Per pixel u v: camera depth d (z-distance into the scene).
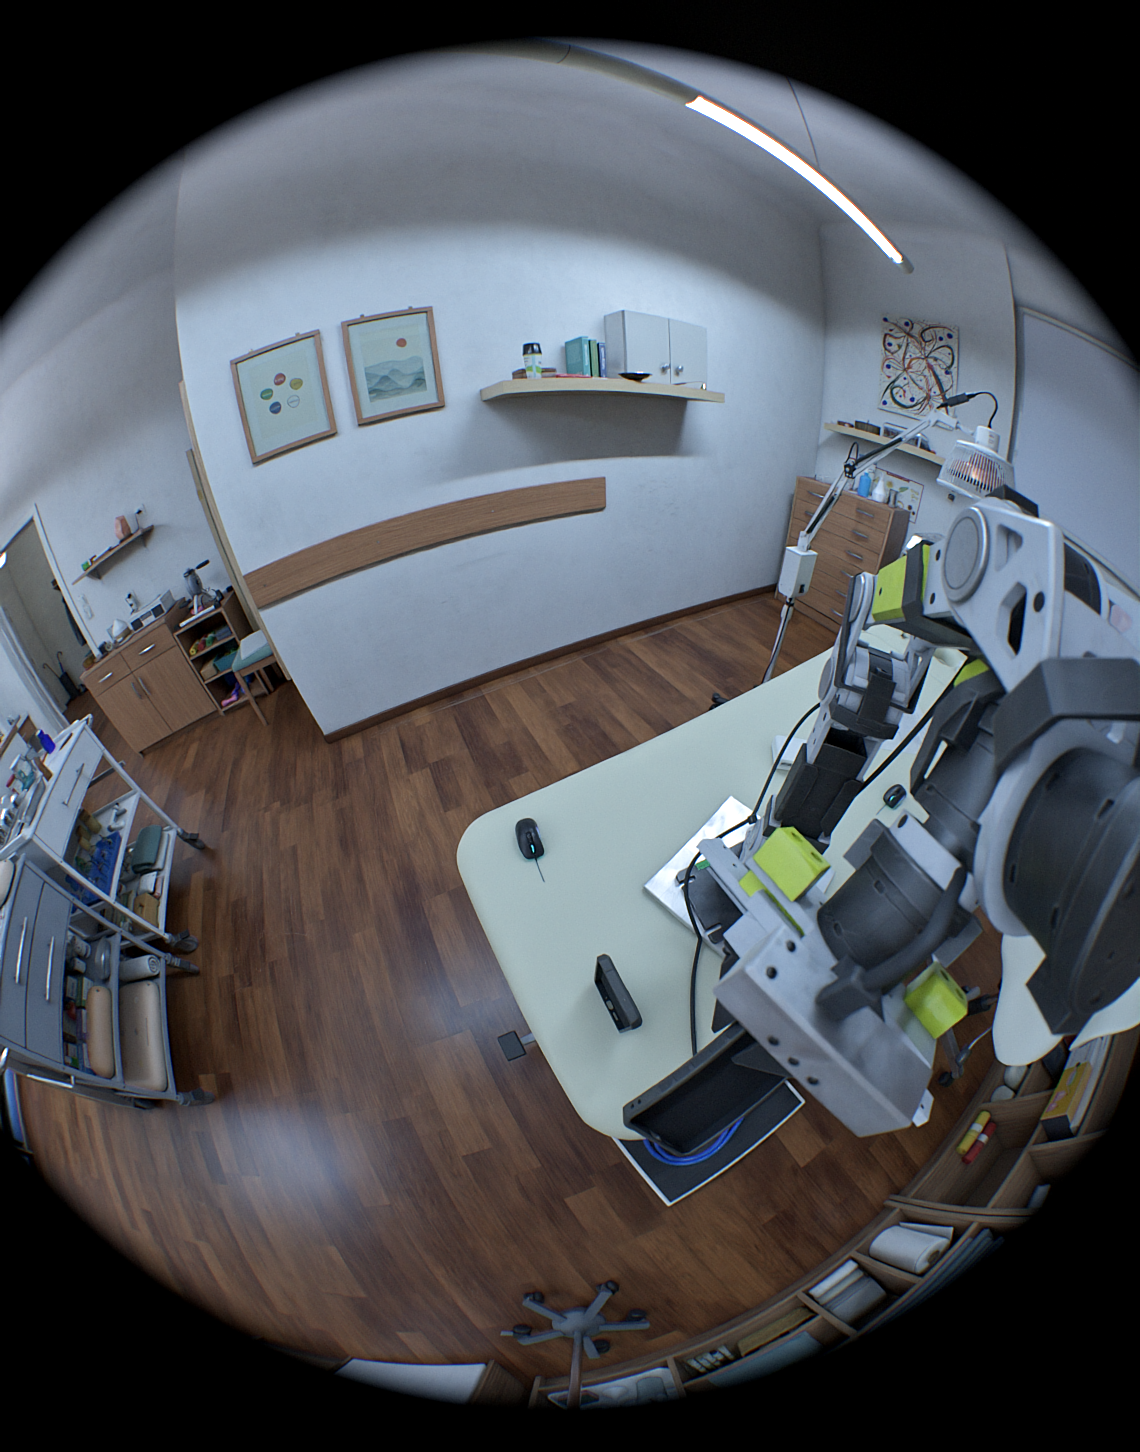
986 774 0.081
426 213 0.507
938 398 0.985
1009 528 0.059
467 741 1.755
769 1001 0.085
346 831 1.424
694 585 2.337
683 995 0.436
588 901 0.556
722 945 0.470
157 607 1.513
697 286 1.034
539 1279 0.269
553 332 1.074
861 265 0.707
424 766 1.661
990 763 0.081
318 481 1.106
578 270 0.883
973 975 0.661
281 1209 0.310
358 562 1.369
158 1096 0.358
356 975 1.003
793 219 0.644
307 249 0.444
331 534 1.258
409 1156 0.580
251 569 1.161
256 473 0.957
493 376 1.130
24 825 0.388
